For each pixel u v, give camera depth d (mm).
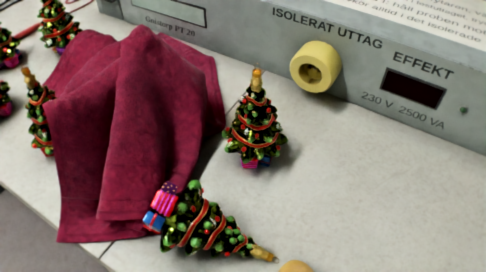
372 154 526
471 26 513
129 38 445
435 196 475
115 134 425
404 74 507
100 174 432
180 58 482
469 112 487
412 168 508
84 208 444
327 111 587
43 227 1419
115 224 449
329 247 431
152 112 459
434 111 520
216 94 611
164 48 465
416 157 521
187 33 704
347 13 531
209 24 656
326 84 550
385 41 491
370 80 549
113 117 428
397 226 447
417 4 555
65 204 438
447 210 460
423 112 532
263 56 638
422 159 518
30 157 529
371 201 473
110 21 789
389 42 489
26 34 754
